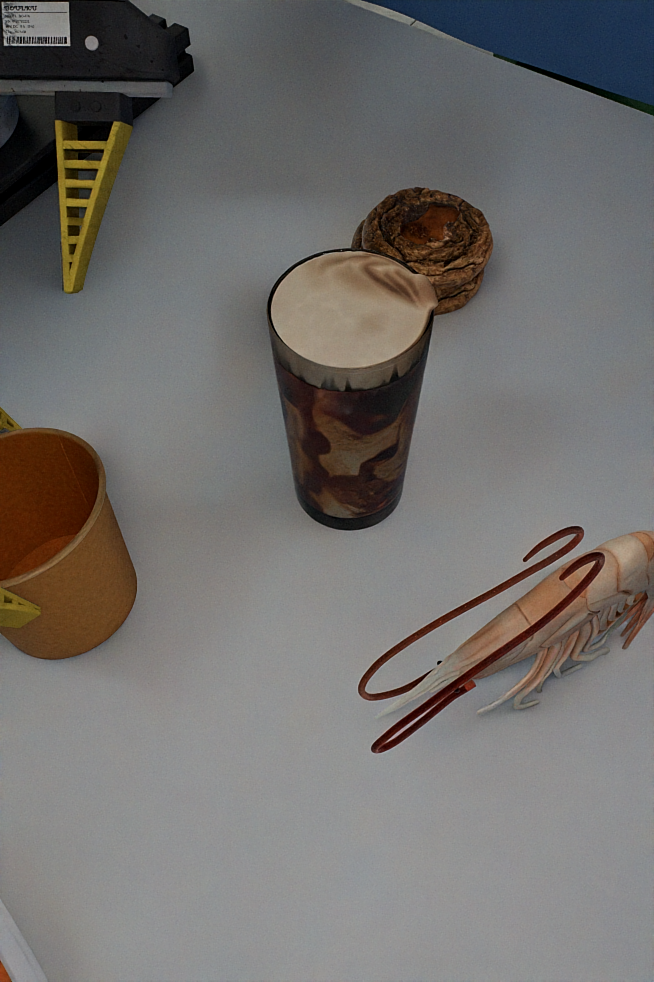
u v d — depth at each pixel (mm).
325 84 808
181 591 553
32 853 476
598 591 433
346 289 463
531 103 789
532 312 664
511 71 813
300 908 460
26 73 414
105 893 465
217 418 620
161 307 674
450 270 634
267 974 445
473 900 460
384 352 442
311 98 798
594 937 450
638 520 572
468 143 763
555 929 453
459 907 459
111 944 453
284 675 524
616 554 435
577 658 484
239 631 539
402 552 564
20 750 504
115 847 477
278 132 775
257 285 683
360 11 865
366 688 519
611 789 487
